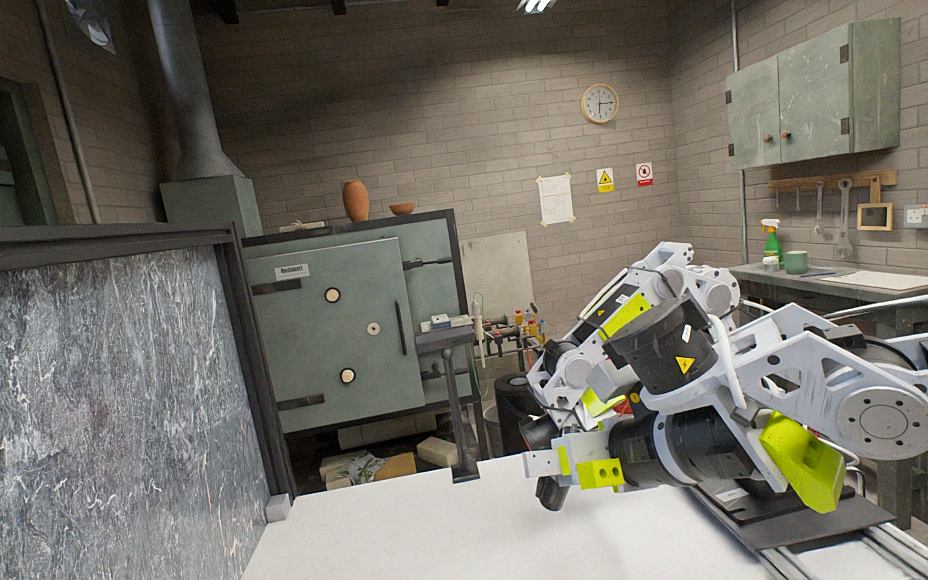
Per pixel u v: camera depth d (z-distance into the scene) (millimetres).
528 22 2826
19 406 434
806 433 312
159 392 651
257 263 1838
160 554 599
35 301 470
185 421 704
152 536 589
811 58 1794
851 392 264
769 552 656
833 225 2055
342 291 1902
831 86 1734
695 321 325
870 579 625
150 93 2254
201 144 2133
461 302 2122
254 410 944
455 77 2806
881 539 655
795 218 2244
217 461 780
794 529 683
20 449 428
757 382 330
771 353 280
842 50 1671
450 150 2859
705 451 324
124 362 588
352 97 2734
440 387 2165
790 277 1991
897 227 1793
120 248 554
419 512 905
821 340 268
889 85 1694
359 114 2752
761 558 673
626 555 726
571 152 2974
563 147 2962
